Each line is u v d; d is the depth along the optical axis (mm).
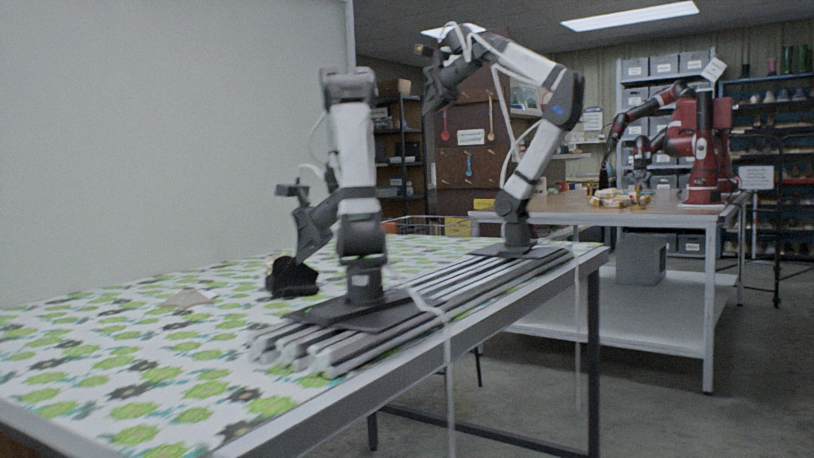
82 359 893
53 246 1360
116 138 1480
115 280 1489
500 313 1102
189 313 1151
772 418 2507
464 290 1068
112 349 937
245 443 605
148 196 1559
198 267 1685
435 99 1535
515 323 3322
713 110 3041
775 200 5937
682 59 6008
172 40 1604
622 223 2899
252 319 1085
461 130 4113
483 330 1042
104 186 1458
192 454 580
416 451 2373
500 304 1125
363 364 818
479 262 1389
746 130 5846
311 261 1702
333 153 1157
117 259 1492
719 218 2714
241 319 1088
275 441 622
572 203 3594
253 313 1129
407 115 6144
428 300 980
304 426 660
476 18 5225
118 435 628
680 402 2713
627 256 4119
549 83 1341
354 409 735
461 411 2730
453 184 4182
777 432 2383
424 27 5493
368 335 824
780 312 4077
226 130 1767
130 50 1503
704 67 5913
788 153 5673
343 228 926
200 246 1702
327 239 1289
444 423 2170
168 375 807
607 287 4094
